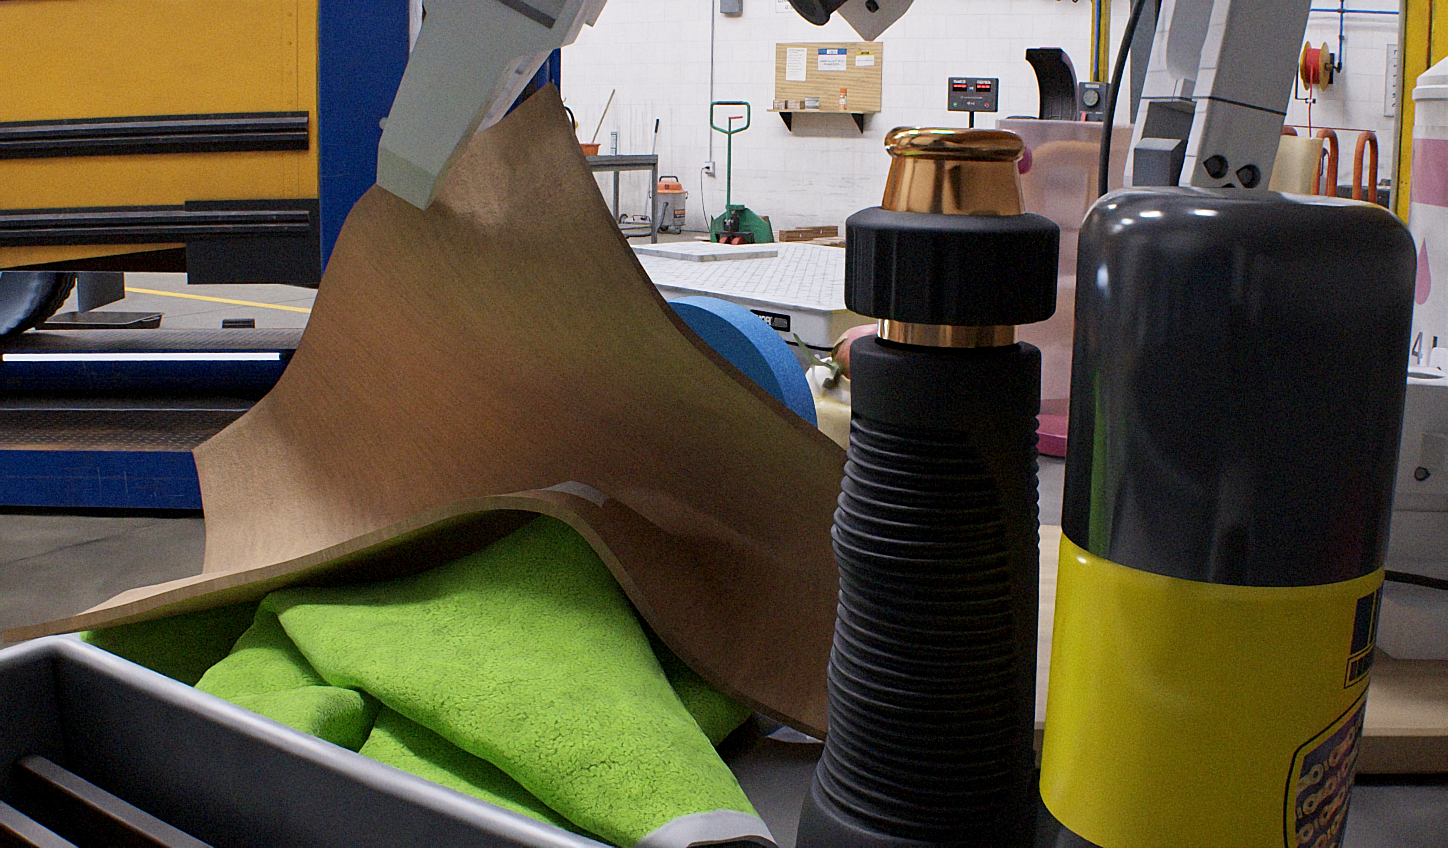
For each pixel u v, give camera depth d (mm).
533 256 358
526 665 323
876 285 249
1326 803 206
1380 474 197
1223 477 193
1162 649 202
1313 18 10345
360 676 317
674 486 425
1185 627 199
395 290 394
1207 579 197
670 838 284
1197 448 194
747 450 374
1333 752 204
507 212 362
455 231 367
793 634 378
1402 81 1763
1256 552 194
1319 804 205
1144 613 203
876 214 251
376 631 336
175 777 244
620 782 294
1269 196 196
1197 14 395
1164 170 379
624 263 344
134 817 235
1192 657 199
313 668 347
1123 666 206
